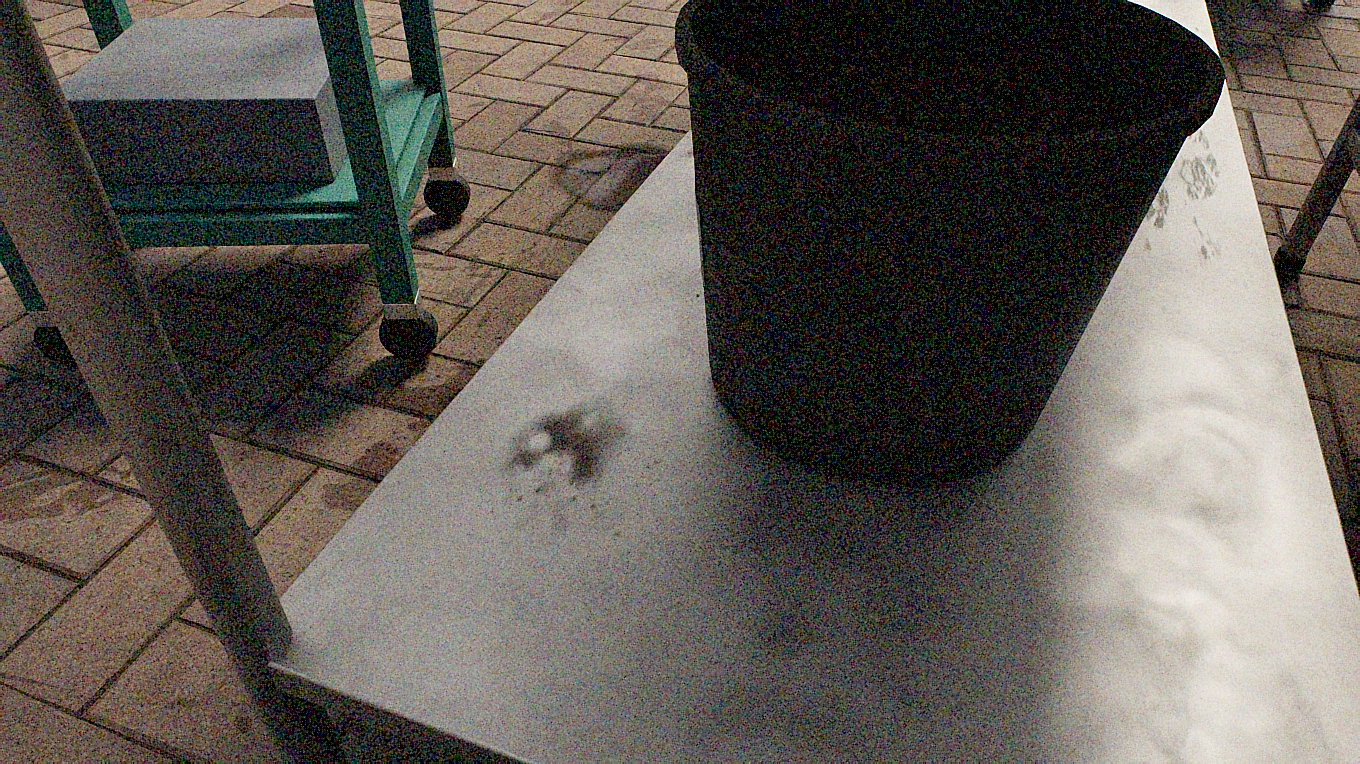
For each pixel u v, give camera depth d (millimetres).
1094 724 524
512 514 640
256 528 943
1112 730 521
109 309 382
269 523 949
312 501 971
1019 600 591
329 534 936
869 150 476
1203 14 1549
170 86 1012
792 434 664
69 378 1121
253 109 997
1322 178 1282
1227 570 614
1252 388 766
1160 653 562
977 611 584
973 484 672
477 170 1575
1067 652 561
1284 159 1671
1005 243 511
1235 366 789
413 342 1141
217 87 1012
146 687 797
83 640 834
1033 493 666
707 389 751
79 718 777
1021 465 688
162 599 871
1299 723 527
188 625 850
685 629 569
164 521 461
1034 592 596
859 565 611
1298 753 513
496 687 535
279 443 1039
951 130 585
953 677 546
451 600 583
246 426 1062
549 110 1779
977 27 728
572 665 548
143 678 804
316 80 1033
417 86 1286
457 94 1831
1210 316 847
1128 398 752
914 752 509
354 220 1021
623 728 517
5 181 338
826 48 728
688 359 782
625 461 684
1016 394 620
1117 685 544
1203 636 572
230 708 784
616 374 764
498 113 1763
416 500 649
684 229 953
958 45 741
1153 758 509
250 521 948
